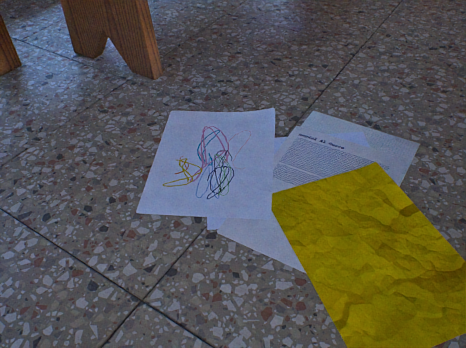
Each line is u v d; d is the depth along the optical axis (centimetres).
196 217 67.1
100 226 66.6
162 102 90.8
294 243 62.5
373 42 106.0
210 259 61.2
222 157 77.0
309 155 76.3
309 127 82.3
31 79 100.2
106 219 67.6
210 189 71.3
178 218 67.1
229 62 101.9
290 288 57.3
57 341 53.5
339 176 72.0
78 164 77.5
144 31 90.0
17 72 102.8
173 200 69.9
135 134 83.2
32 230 66.8
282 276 58.7
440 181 70.5
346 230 63.7
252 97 90.7
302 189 70.2
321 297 56.1
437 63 97.5
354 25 113.4
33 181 74.7
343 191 69.4
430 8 119.0
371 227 63.9
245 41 109.4
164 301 56.7
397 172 72.3
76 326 54.8
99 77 99.5
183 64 102.2
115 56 106.6
